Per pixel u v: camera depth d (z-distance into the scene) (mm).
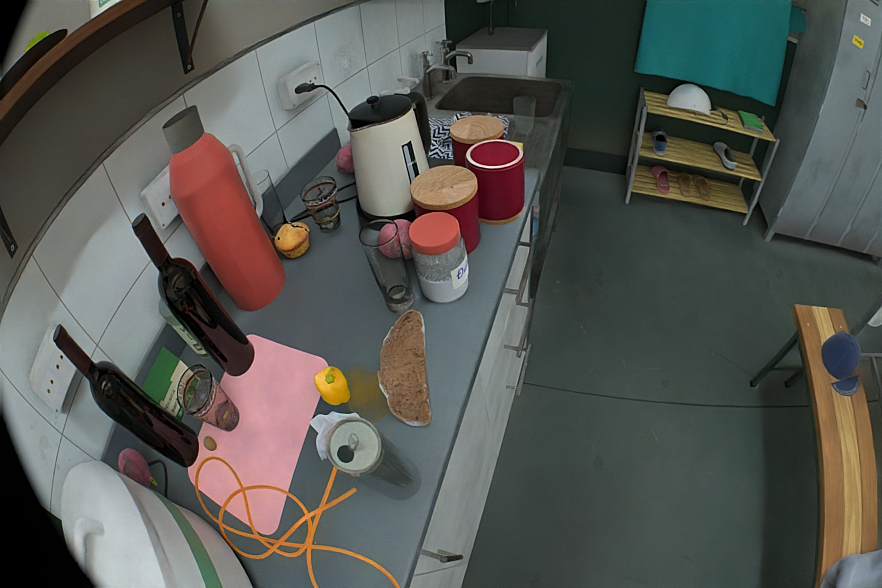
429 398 457
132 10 151
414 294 587
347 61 860
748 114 1787
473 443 661
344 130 932
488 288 601
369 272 618
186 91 399
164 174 377
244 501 294
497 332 746
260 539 258
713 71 1690
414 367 479
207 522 231
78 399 169
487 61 1519
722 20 1486
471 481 691
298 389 443
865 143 1323
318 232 689
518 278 915
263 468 343
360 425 283
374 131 575
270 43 571
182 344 448
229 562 189
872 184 1447
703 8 1474
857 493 535
